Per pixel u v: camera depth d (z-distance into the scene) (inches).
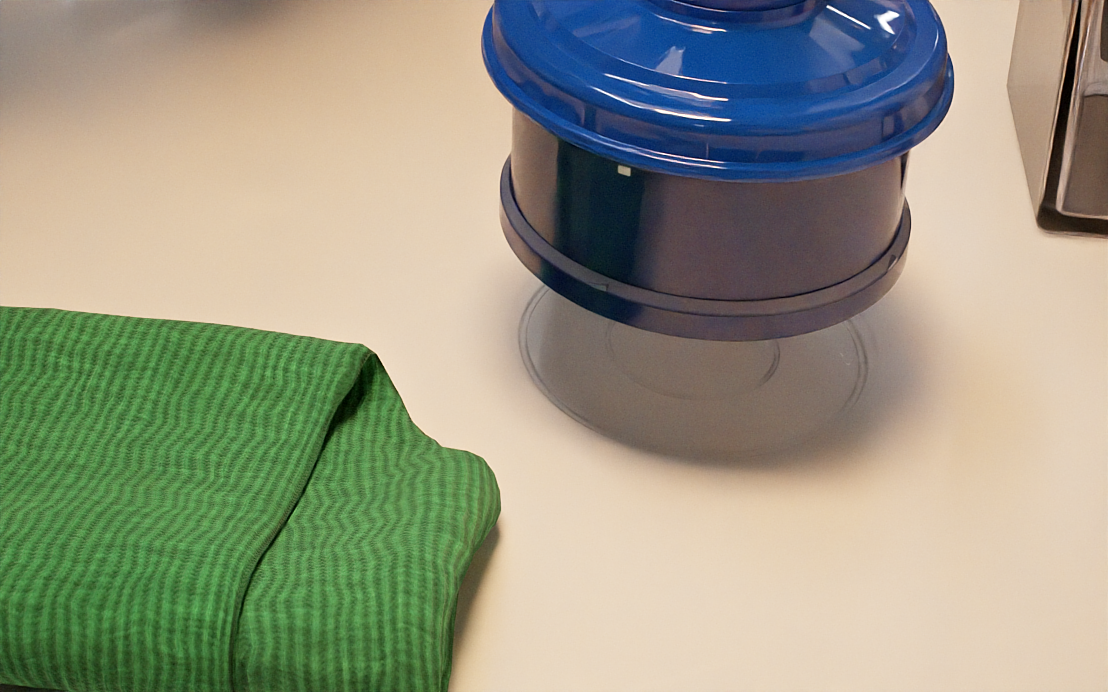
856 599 14.64
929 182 19.66
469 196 18.96
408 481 14.57
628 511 15.31
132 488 14.28
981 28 22.55
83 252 17.81
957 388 16.86
